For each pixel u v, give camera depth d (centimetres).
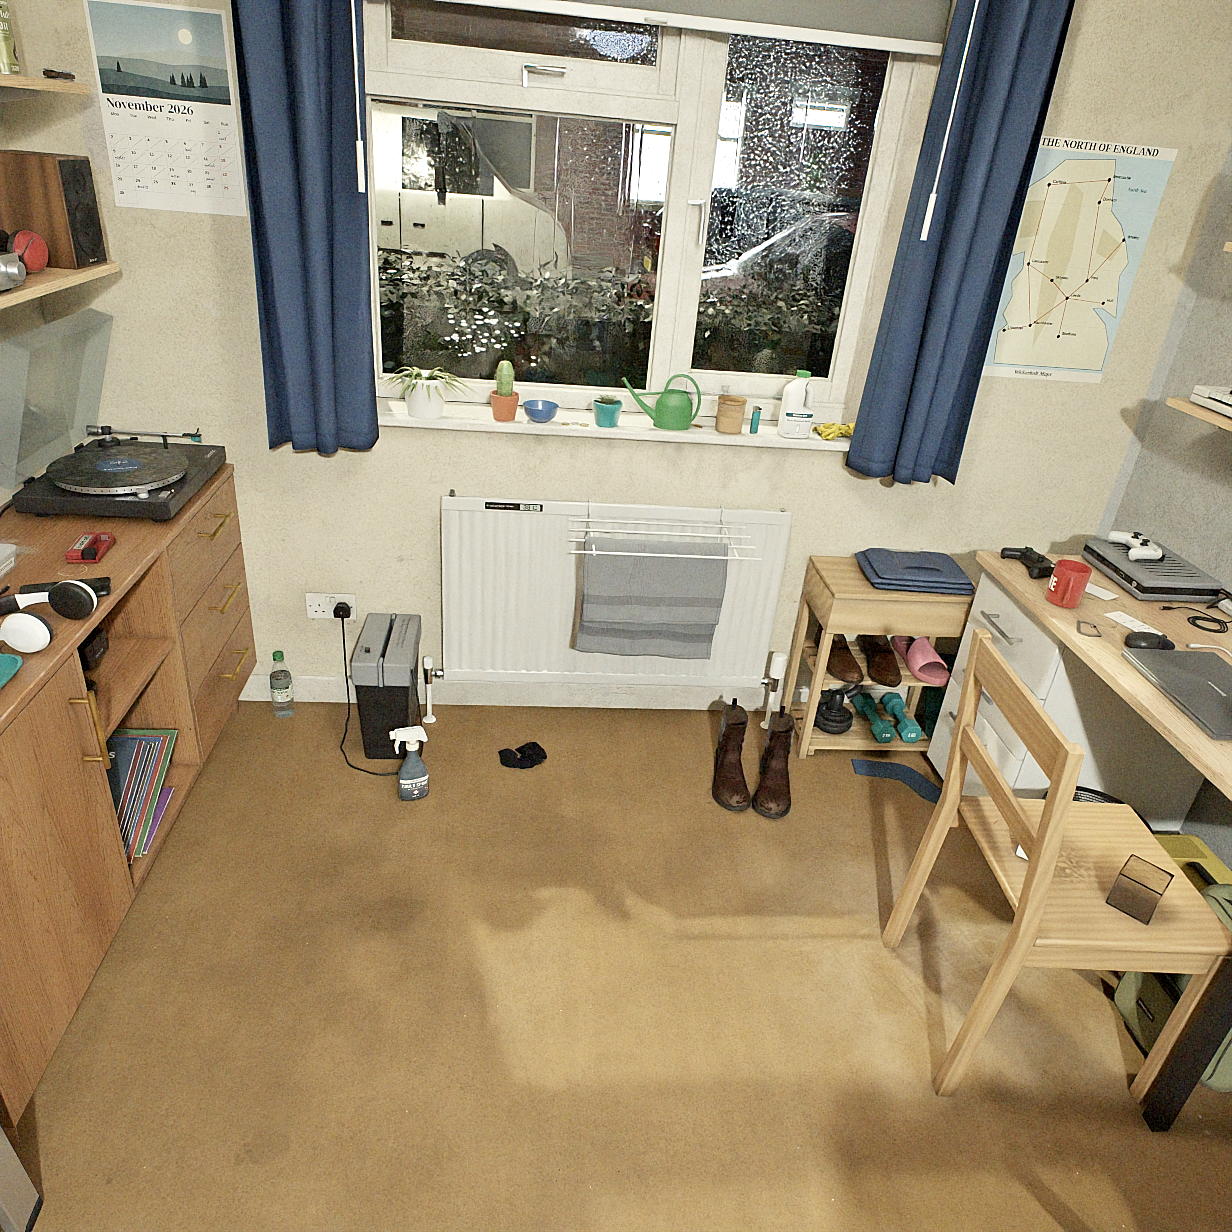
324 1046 178.4
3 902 139.9
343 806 241.2
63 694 156.6
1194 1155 173.4
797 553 274.9
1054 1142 173.3
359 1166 158.4
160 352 230.8
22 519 201.7
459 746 269.0
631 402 263.1
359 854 225.9
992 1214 160.3
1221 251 239.4
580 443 252.2
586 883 223.6
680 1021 190.4
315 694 282.0
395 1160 159.9
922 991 202.7
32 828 147.8
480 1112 169.0
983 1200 162.3
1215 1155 173.7
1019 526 277.2
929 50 219.1
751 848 240.0
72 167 189.8
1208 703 176.7
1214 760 162.6
